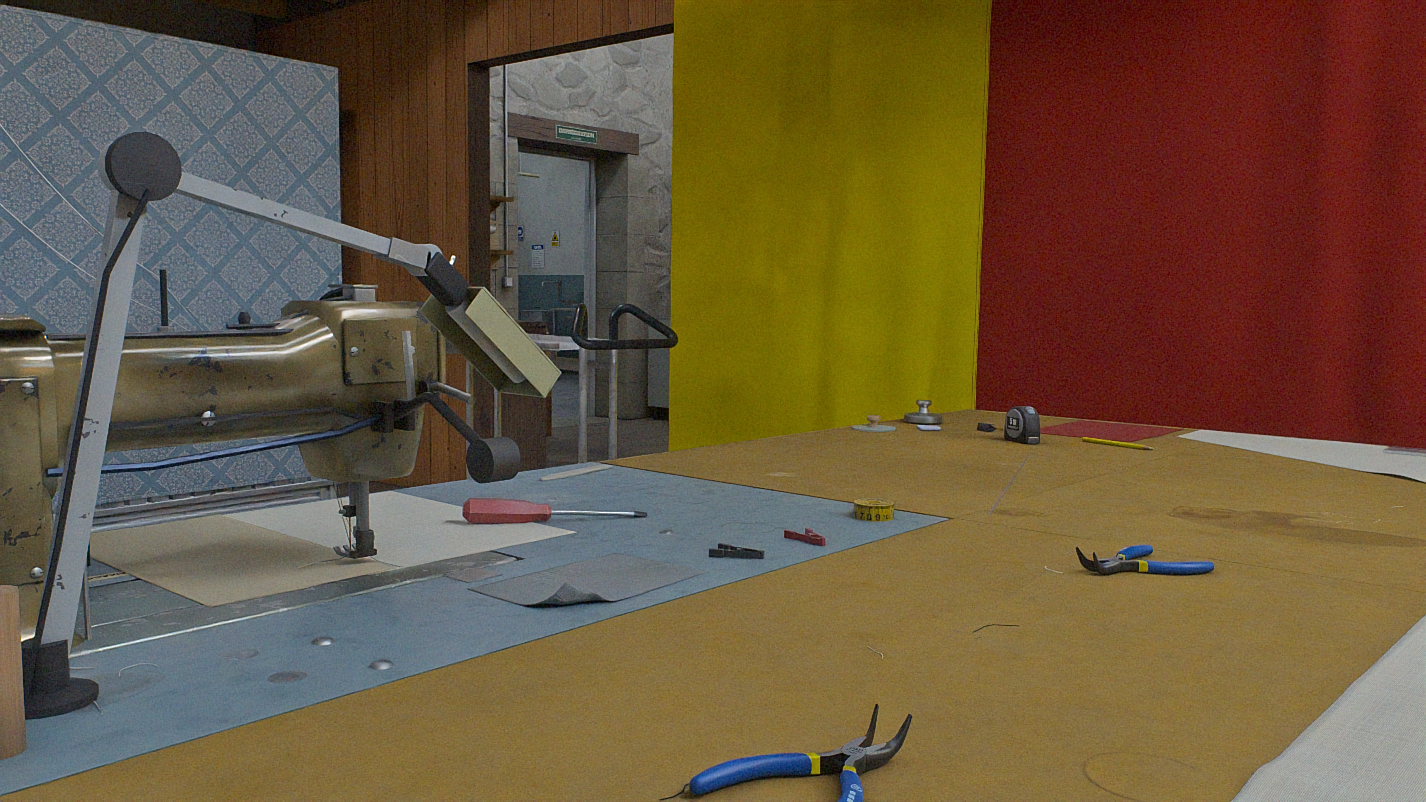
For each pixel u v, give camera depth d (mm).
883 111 3941
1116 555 1131
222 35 6676
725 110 4402
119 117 1914
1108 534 1276
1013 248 3647
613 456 3512
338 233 832
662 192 9660
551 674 780
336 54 6260
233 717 693
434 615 916
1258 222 3177
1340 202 3027
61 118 1841
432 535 1209
